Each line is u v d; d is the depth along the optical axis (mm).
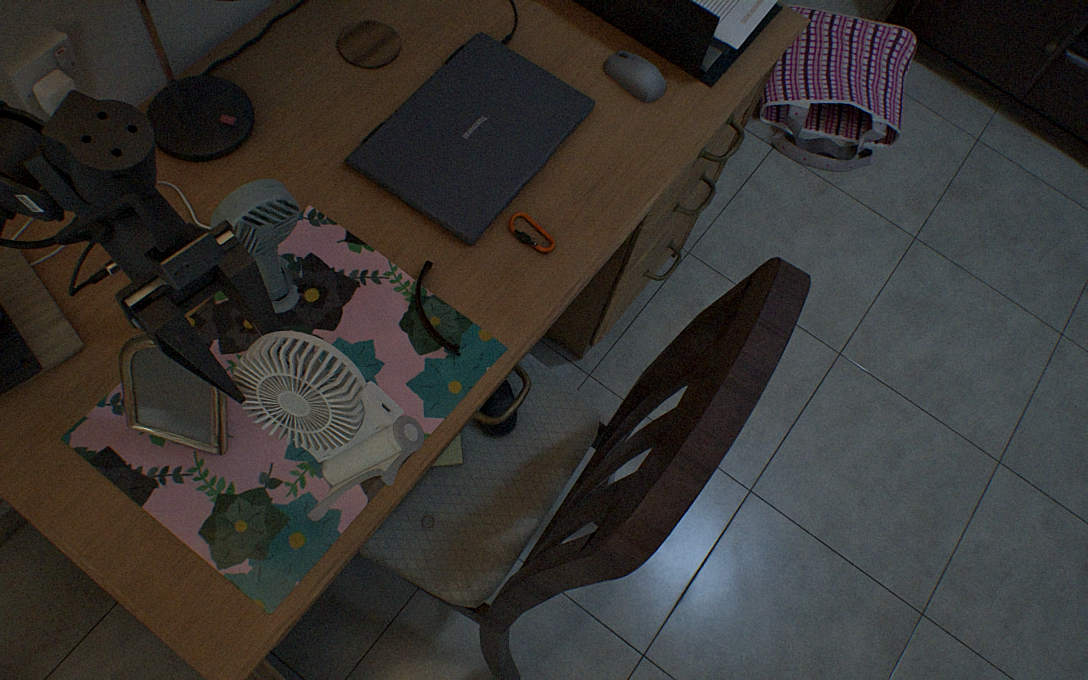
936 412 2141
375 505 1120
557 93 1416
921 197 2421
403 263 1273
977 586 1966
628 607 1854
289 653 1736
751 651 1846
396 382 1193
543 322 1265
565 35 1498
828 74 2389
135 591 1042
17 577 1730
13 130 701
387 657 1755
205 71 1366
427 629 1786
